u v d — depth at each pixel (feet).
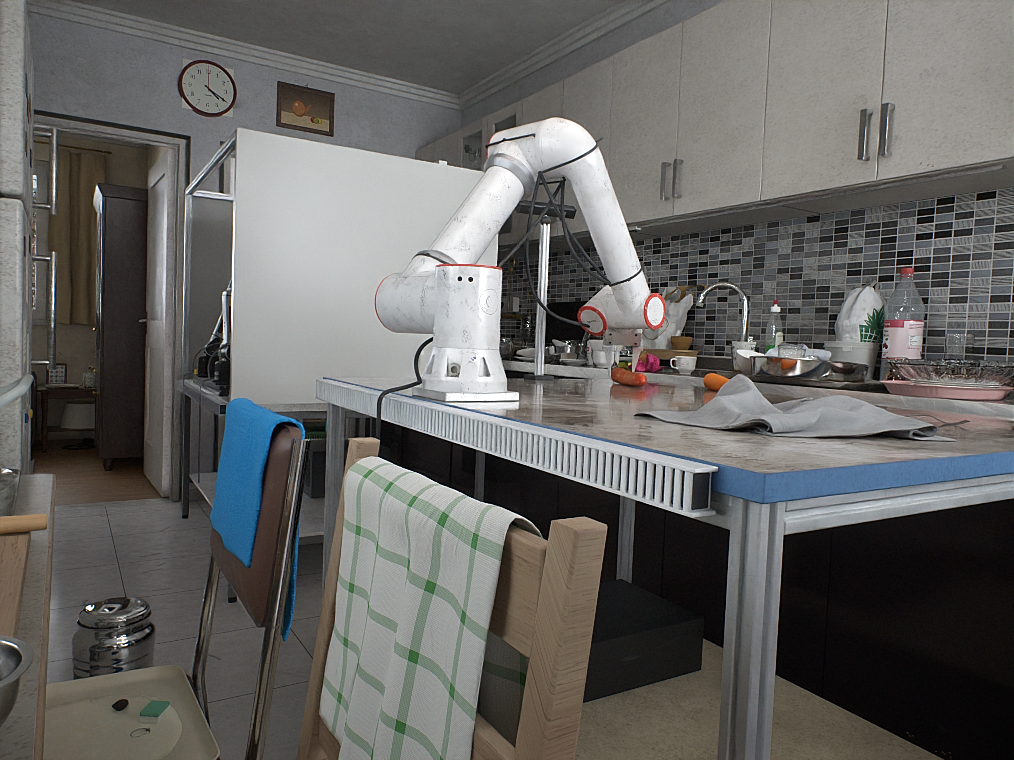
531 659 1.446
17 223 5.184
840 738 4.679
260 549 2.914
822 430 3.085
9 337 5.200
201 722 3.192
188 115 13.077
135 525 11.670
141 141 12.805
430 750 1.740
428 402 3.858
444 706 1.707
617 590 6.098
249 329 8.397
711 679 5.438
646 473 2.284
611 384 6.133
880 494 2.352
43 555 2.420
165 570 9.580
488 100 14.954
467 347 3.927
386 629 1.985
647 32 10.881
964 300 7.018
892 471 2.322
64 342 19.808
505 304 14.038
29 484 3.459
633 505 7.125
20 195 5.242
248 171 8.282
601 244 4.903
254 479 3.016
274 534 2.885
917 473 2.398
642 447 2.437
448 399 3.823
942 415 4.276
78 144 19.690
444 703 1.709
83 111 12.222
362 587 2.170
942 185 6.724
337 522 2.465
